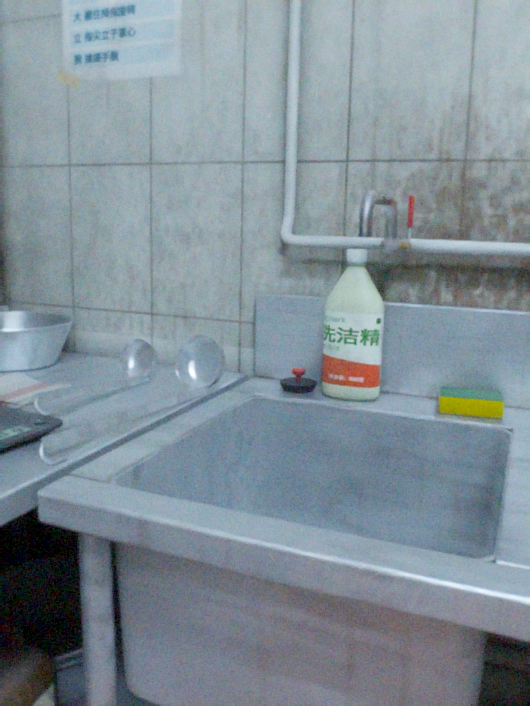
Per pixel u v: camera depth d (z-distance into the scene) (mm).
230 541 617
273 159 1179
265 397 1116
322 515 1106
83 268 1383
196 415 990
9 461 784
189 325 1306
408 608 558
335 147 1132
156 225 1296
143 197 1297
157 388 1142
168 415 1000
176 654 741
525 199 1029
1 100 1392
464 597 537
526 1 978
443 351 1101
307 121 1143
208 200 1243
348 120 1115
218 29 1176
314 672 672
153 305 1331
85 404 1033
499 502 971
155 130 1261
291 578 598
